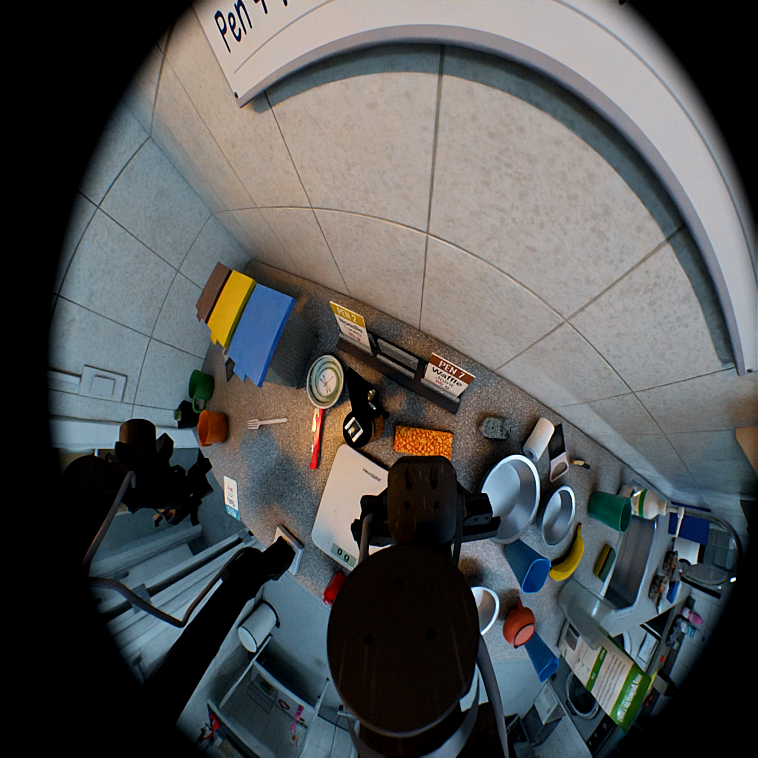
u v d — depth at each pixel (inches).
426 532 3.54
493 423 12.29
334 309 10.91
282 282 16.08
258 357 8.74
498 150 2.86
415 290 10.65
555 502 11.42
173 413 9.31
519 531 9.65
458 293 8.98
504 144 2.65
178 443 10.91
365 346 13.43
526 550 8.80
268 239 11.74
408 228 6.84
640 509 7.19
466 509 5.81
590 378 7.32
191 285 10.14
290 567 9.76
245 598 4.45
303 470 12.31
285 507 11.53
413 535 3.55
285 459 12.42
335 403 13.47
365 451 12.77
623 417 7.15
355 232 8.22
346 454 12.04
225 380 13.76
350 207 6.77
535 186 3.06
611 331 4.42
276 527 11.04
